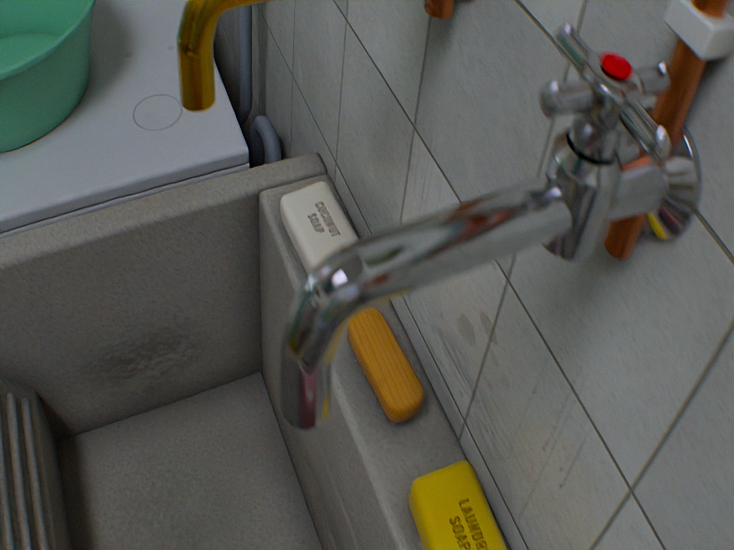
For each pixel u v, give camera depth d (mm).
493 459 549
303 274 687
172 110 862
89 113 842
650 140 245
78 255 688
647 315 351
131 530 792
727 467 313
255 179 759
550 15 375
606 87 253
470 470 546
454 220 270
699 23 257
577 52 273
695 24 259
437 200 552
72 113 839
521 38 405
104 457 842
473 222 271
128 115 847
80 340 760
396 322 666
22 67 709
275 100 944
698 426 329
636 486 384
